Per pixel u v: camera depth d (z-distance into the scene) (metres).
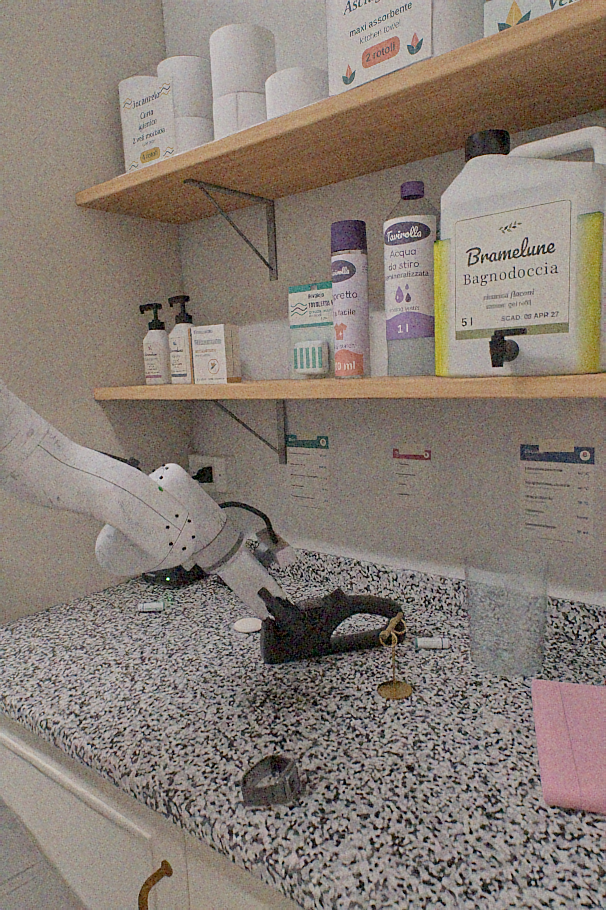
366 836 0.574
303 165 1.001
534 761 0.670
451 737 0.717
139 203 1.181
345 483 1.186
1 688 0.880
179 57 1.082
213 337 1.087
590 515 0.914
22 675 0.915
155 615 1.115
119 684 0.874
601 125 0.841
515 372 0.717
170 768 0.685
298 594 1.185
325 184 1.111
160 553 0.702
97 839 0.792
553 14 0.635
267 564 0.883
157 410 1.355
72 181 1.178
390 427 1.107
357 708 0.785
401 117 0.825
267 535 0.907
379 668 0.885
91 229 1.213
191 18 1.270
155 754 0.711
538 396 0.693
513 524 0.990
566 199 0.660
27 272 1.120
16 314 1.109
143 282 1.310
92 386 1.231
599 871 0.527
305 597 1.168
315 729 0.744
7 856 0.767
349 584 1.190
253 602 0.844
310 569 1.247
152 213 1.258
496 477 0.997
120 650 0.981
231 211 1.273
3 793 0.956
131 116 1.159
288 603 0.948
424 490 1.080
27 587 1.151
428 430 1.061
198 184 1.060
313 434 1.216
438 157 0.987
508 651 0.919
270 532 0.870
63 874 0.864
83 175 1.194
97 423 1.244
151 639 1.016
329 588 1.209
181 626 1.062
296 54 1.126
